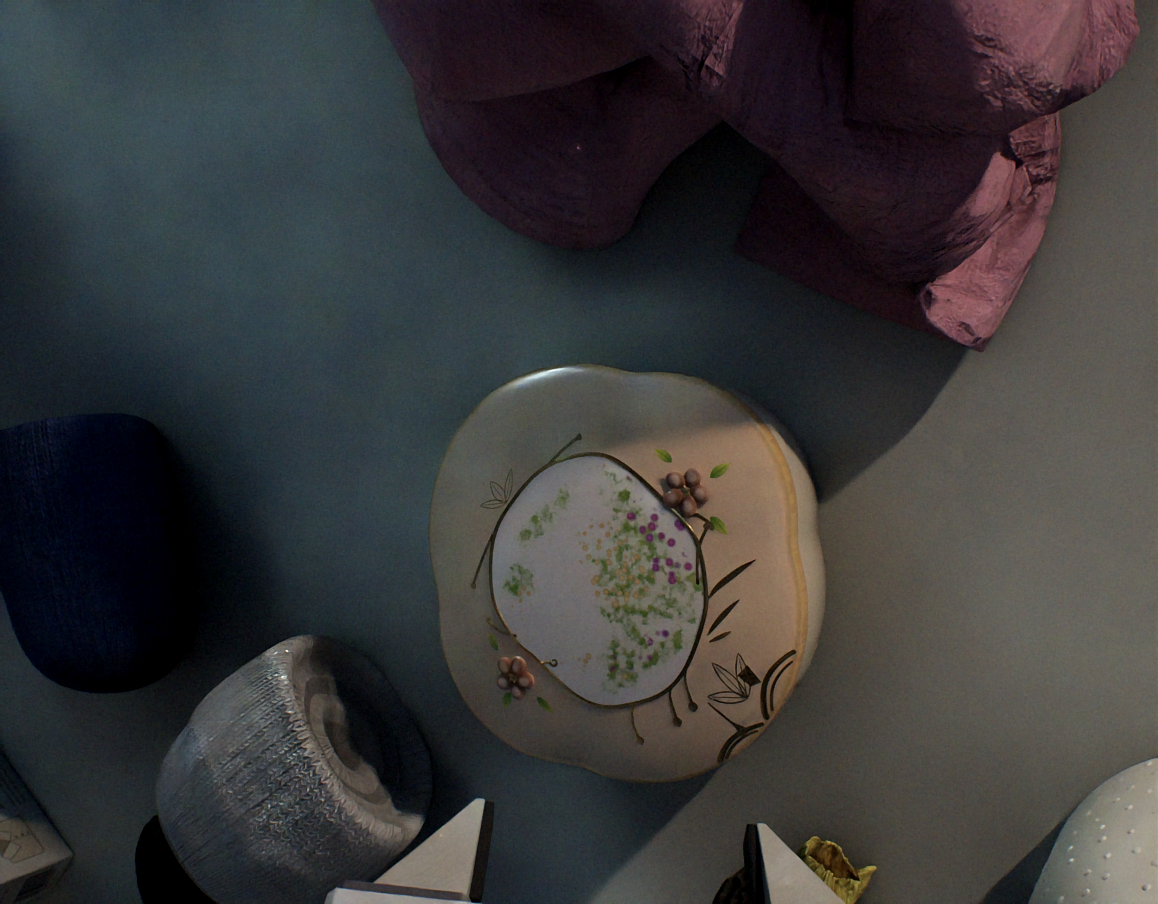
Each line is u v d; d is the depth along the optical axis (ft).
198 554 1.572
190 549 1.577
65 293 1.654
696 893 1.289
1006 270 1.086
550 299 1.320
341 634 1.476
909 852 1.183
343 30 1.418
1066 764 1.111
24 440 1.441
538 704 1.207
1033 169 1.083
